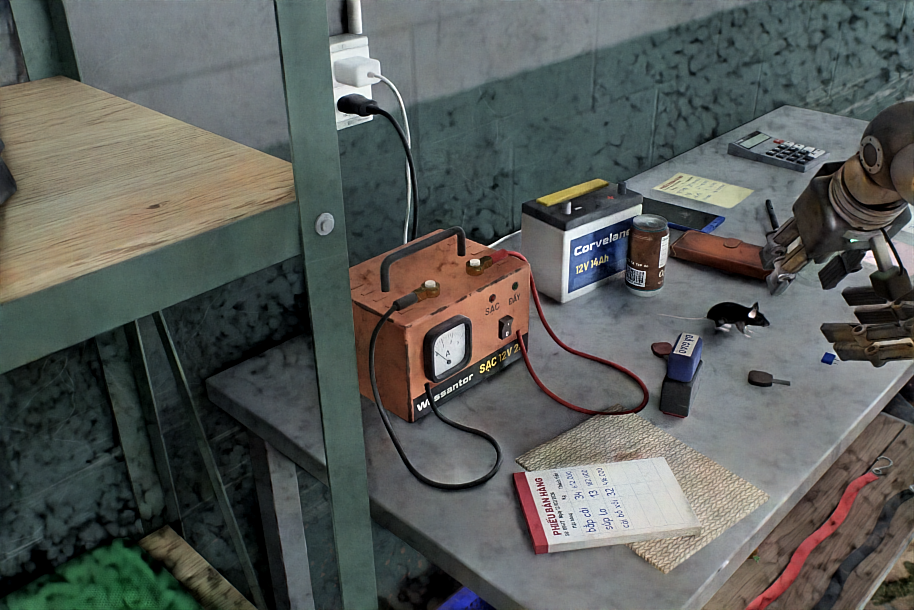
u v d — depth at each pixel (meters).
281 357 1.086
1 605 0.887
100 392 0.963
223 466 1.129
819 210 0.787
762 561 1.617
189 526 1.121
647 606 0.736
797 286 1.224
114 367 0.945
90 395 0.956
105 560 0.932
